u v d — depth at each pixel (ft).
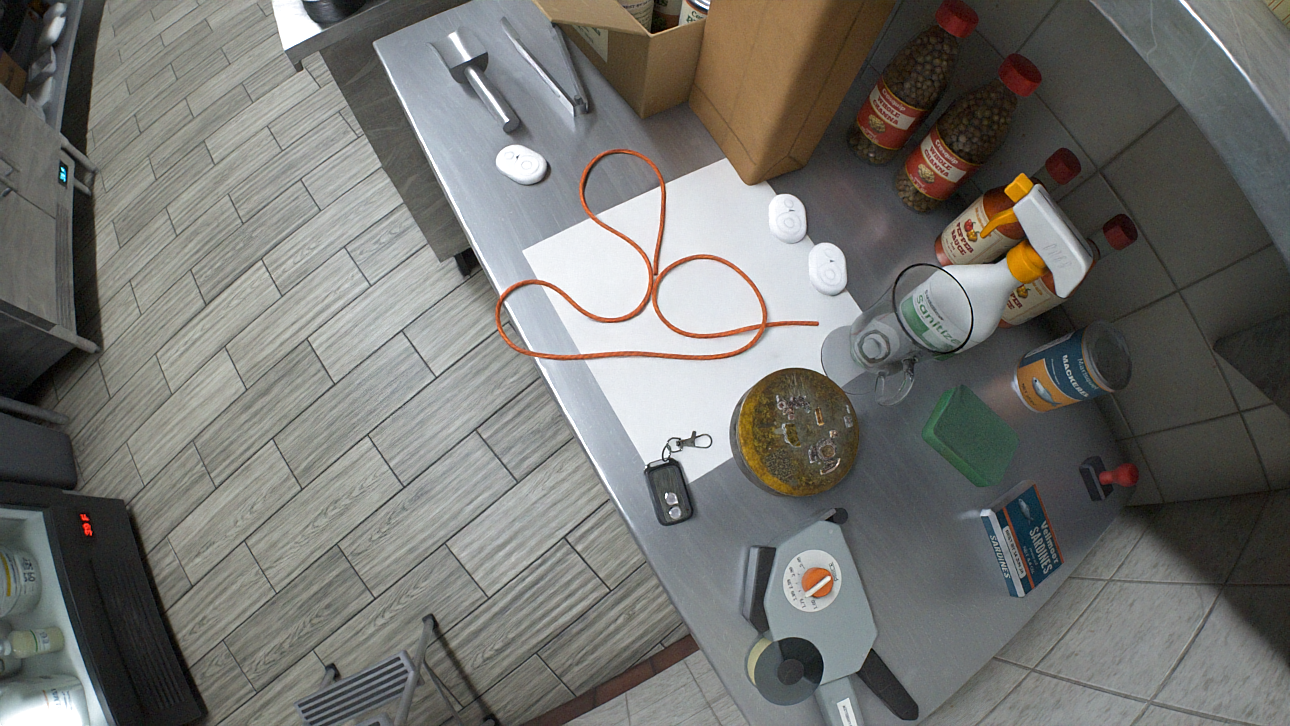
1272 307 0.910
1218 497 1.252
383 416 4.437
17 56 4.478
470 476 4.336
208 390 4.393
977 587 1.451
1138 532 1.505
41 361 3.695
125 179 5.078
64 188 4.296
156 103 5.458
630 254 1.718
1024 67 1.172
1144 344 1.419
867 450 1.571
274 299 4.699
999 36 1.407
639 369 1.608
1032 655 1.394
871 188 1.861
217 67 5.644
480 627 3.977
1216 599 0.929
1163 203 1.155
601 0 1.481
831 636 1.295
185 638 3.685
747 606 1.361
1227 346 1.040
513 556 4.165
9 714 1.786
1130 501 1.686
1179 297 1.222
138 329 4.522
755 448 1.434
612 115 1.890
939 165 1.572
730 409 1.586
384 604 3.974
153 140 5.263
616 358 1.615
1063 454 1.594
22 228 3.320
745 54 1.435
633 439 1.547
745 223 1.775
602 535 4.254
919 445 1.583
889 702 1.263
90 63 5.777
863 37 1.222
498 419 4.488
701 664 3.254
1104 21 1.044
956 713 1.396
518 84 1.921
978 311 1.351
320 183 5.102
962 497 1.537
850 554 1.366
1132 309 1.420
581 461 4.423
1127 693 0.938
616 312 1.658
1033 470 1.573
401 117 2.791
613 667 3.939
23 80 4.555
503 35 2.005
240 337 4.567
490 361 4.631
